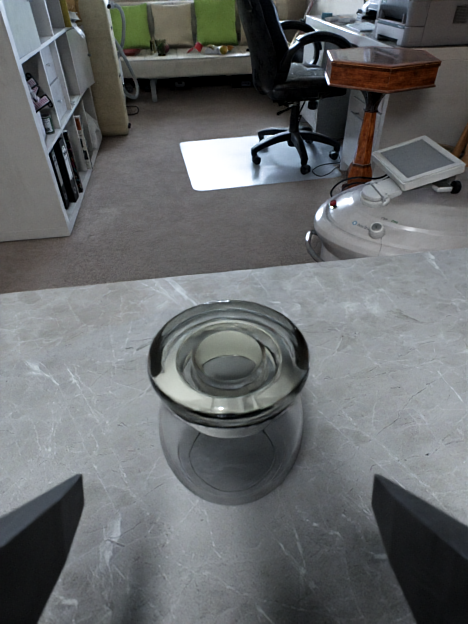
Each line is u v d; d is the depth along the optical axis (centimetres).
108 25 280.4
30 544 9.0
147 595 17.3
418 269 35.1
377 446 22.4
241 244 199.6
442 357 27.4
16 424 23.8
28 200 193.1
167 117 363.5
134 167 276.1
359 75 157.3
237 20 422.7
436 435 22.9
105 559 18.4
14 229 201.2
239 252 194.2
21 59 164.4
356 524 19.4
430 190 126.4
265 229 210.4
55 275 181.9
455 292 32.6
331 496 20.4
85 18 275.6
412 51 172.1
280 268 35.5
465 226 114.7
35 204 194.8
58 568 10.1
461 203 120.1
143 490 20.7
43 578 9.5
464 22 187.6
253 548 18.6
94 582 17.7
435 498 20.2
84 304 32.1
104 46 287.0
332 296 32.4
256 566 18.1
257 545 18.7
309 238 139.7
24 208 195.3
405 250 114.7
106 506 20.2
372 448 22.4
